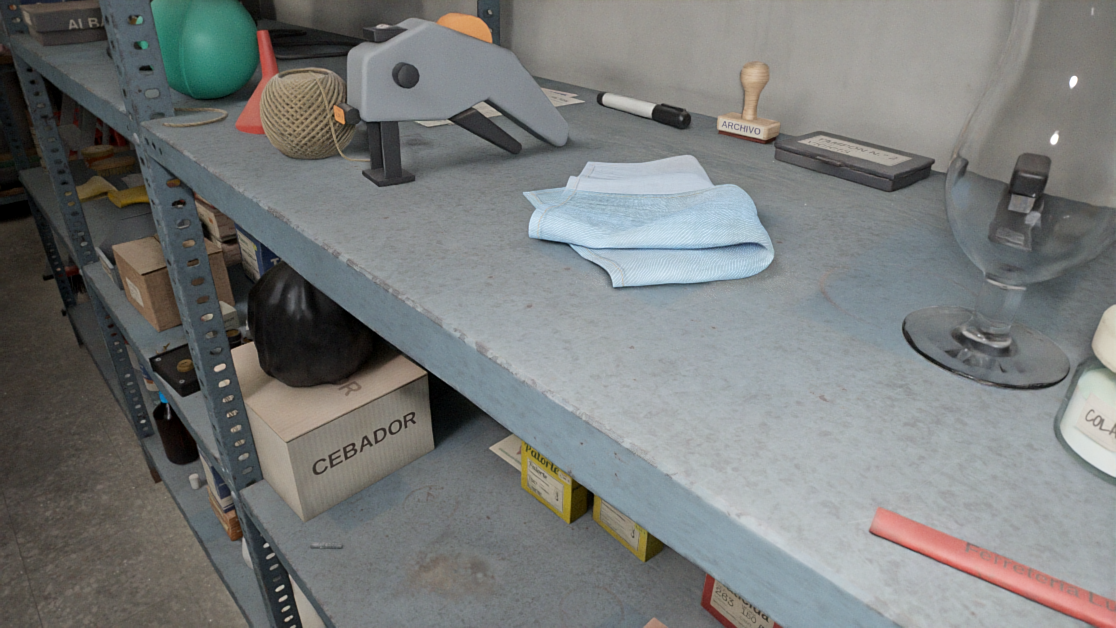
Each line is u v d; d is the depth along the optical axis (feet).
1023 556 0.760
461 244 1.497
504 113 1.992
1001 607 0.700
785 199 1.786
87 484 6.349
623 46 2.868
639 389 1.038
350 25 4.438
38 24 3.940
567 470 1.051
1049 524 0.802
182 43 2.443
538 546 2.975
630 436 0.941
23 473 6.443
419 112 1.785
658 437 0.940
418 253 1.453
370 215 1.638
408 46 1.697
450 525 3.070
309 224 1.584
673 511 0.899
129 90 2.340
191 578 5.462
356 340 3.125
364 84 1.676
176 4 2.437
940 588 0.722
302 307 2.972
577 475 1.035
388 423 3.227
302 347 2.996
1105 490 0.852
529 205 1.712
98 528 5.883
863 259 1.465
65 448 6.781
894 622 0.695
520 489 3.277
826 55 2.257
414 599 2.723
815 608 0.768
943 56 1.999
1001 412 0.996
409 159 2.032
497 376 1.119
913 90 2.093
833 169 1.947
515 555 2.930
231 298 4.747
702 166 2.021
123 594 5.300
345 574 2.821
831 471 0.884
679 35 2.650
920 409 1.002
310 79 1.933
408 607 2.690
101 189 6.644
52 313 9.155
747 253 1.397
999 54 1.891
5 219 12.100
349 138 2.051
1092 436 0.857
